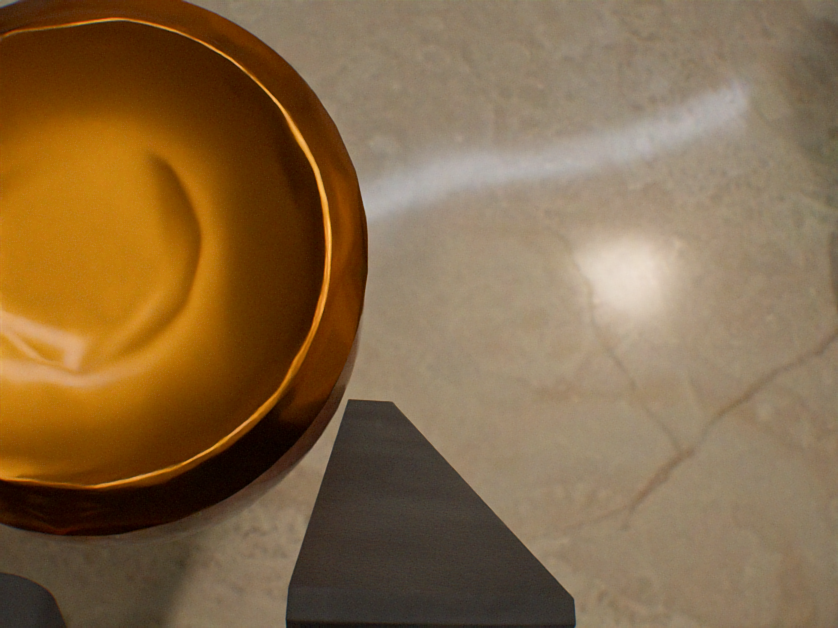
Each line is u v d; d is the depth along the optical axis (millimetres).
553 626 74
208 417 128
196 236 131
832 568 257
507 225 258
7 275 127
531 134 262
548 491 250
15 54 130
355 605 74
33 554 232
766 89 273
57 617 72
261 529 240
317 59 257
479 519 97
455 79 261
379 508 100
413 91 259
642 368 257
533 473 250
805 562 256
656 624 249
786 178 270
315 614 74
